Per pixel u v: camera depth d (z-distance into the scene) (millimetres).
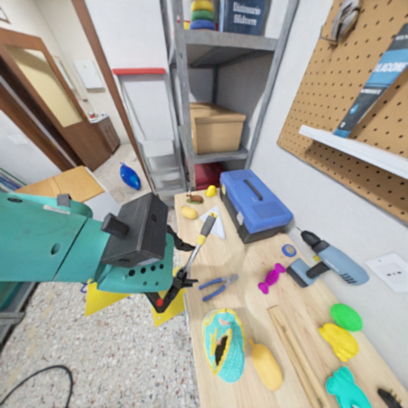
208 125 639
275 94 528
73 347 877
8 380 746
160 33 809
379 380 290
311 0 329
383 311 313
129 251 84
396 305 288
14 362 806
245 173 670
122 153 3409
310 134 328
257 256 533
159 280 169
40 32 1908
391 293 294
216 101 1183
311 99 379
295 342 334
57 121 1956
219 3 754
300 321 380
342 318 342
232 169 1139
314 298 422
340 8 255
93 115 3009
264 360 284
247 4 423
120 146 3800
